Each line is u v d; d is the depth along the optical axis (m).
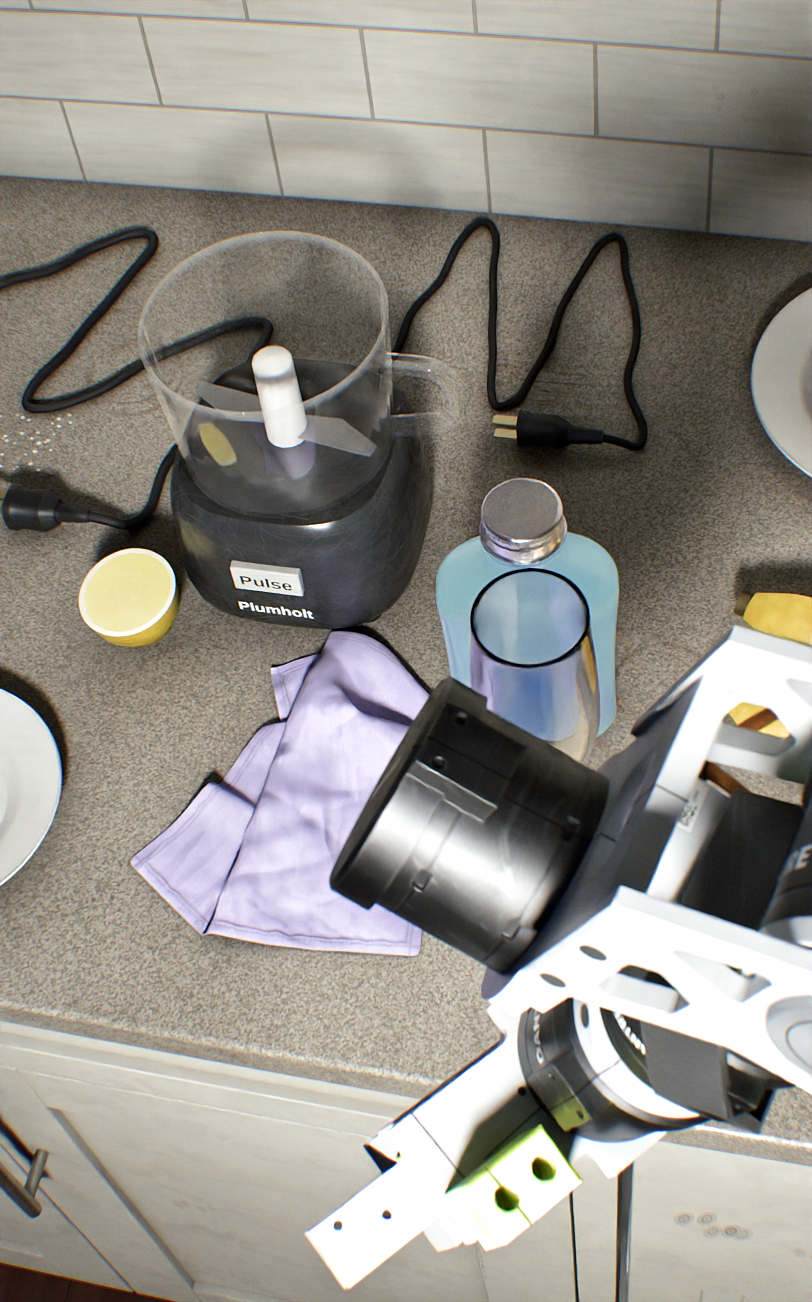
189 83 1.180
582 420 1.112
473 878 0.427
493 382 1.130
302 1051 0.898
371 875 0.430
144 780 0.995
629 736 0.984
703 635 1.016
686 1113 0.477
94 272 1.225
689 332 1.146
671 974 0.375
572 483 1.085
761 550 1.046
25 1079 1.123
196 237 1.235
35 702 1.030
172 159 1.242
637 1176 1.021
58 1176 1.322
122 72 1.184
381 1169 0.546
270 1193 1.258
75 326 1.197
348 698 0.988
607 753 0.979
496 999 0.440
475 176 1.197
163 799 0.987
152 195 1.264
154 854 0.966
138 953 0.936
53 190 1.276
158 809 0.984
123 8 1.137
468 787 0.417
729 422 1.102
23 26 1.167
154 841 0.971
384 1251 0.517
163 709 1.020
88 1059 1.063
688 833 0.434
